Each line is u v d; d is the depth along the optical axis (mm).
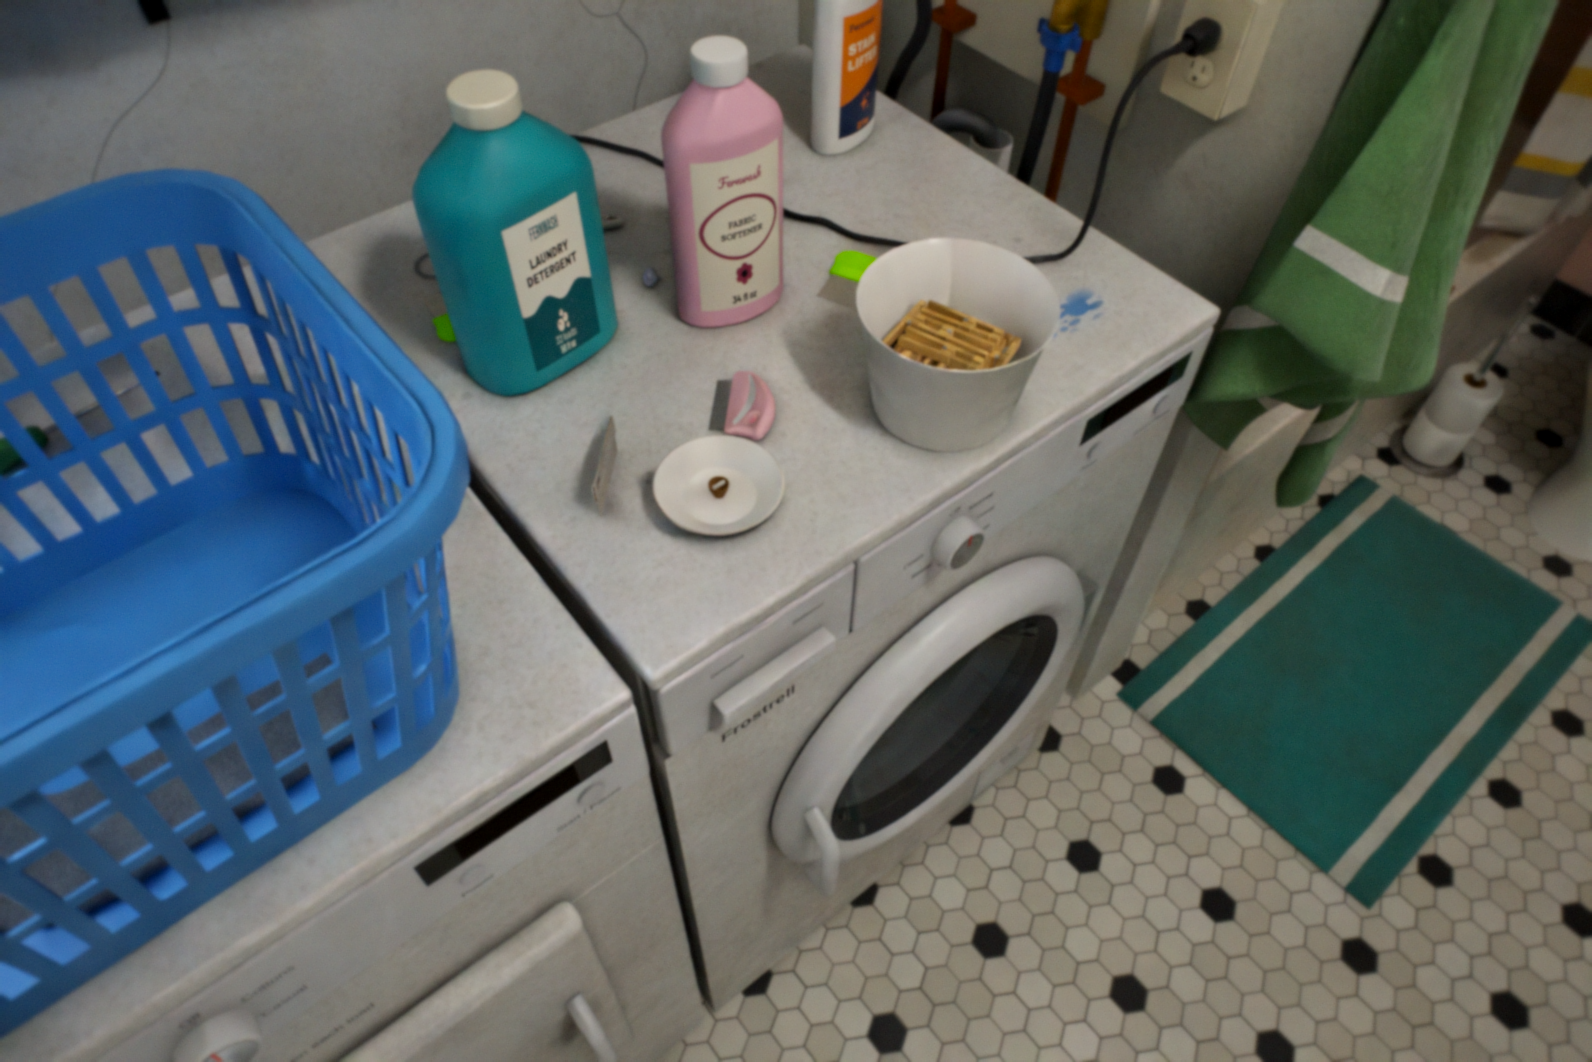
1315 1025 1569
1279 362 1106
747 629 848
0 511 897
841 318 1055
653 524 893
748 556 873
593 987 1047
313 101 1203
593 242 939
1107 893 1687
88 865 580
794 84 1326
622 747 838
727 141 887
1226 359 1135
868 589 948
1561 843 1743
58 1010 655
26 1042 643
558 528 890
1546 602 2025
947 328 922
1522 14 854
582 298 962
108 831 711
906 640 1069
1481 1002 1590
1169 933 1650
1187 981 1606
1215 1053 1544
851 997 1588
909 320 942
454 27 1252
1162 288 1087
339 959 766
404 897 769
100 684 489
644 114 1281
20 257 712
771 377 1003
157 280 772
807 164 1219
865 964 1618
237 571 855
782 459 939
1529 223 2022
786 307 1065
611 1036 1184
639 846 993
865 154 1232
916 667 1061
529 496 911
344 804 727
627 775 875
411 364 621
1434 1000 1591
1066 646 1332
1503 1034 1563
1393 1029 1566
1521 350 2477
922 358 923
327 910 718
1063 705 1894
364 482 779
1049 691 1620
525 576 859
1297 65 1012
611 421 908
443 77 1282
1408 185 914
